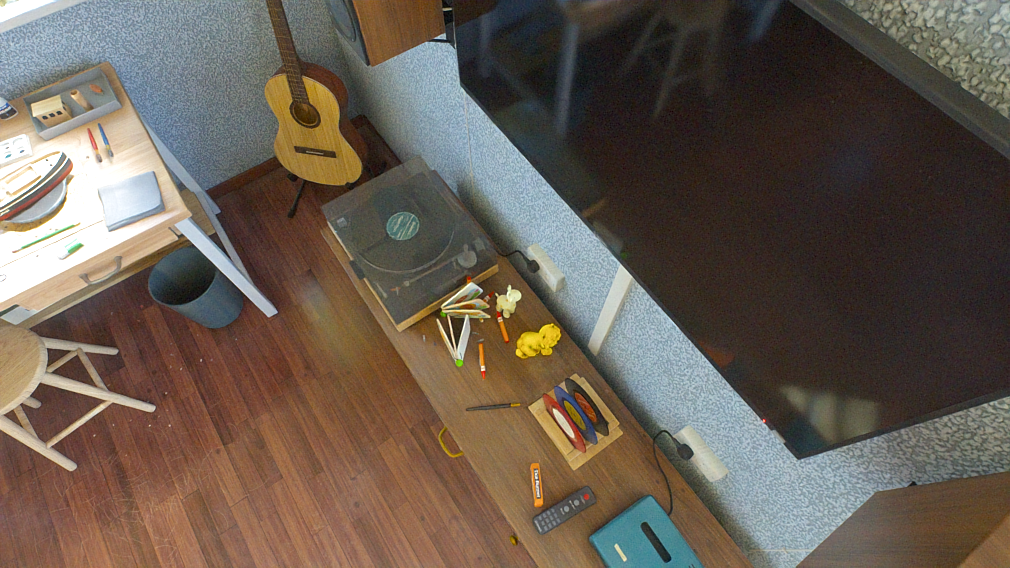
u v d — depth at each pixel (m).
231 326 2.134
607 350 1.481
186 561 1.777
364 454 1.922
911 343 0.536
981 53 0.428
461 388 1.461
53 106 1.562
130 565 1.772
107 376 2.048
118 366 2.064
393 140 2.306
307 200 2.391
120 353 2.087
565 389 1.422
